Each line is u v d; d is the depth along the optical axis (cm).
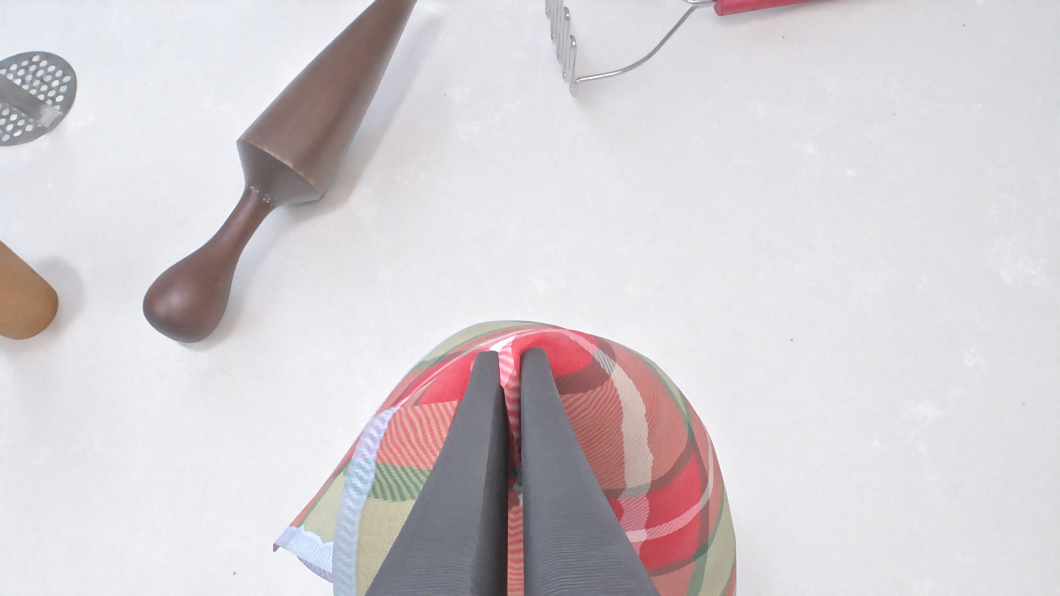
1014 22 62.9
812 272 56.4
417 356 56.3
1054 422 51.4
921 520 49.8
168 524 53.2
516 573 10.6
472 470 7.3
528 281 57.8
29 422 56.6
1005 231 56.5
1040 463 50.5
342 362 56.5
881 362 53.7
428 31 66.9
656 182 60.0
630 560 5.8
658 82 63.3
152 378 57.1
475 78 64.7
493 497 7.1
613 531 6.2
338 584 12.1
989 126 59.7
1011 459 50.8
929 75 61.7
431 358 24.0
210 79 66.7
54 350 58.5
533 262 58.3
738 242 57.7
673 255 57.7
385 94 64.8
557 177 60.8
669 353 55.0
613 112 62.6
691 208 59.0
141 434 55.6
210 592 51.4
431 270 58.7
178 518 53.3
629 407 13.1
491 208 60.2
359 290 58.5
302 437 54.7
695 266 57.2
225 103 65.7
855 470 51.2
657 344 55.3
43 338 59.0
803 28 64.2
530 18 66.6
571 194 60.2
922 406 52.4
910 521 49.8
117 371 57.5
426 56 65.9
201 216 61.8
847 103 61.3
